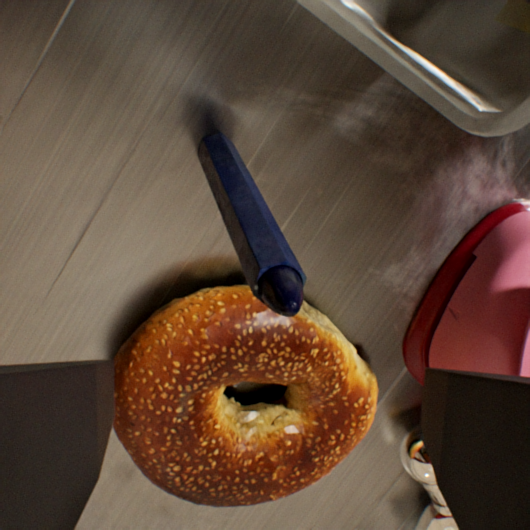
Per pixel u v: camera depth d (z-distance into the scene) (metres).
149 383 0.301
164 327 0.302
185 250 0.314
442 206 0.328
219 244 0.316
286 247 0.216
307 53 0.292
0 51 0.272
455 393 0.119
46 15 0.270
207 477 0.322
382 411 0.364
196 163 0.301
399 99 0.306
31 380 0.098
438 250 0.336
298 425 0.332
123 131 0.291
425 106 0.309
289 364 0.312
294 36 0.289
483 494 0.110
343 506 0.382
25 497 0.098
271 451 0.329
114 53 0.279
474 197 0.329
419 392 0.364
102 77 0.282
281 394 0.350
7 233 0.297
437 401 0.128
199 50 0.284
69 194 0.296
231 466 0.325
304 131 0.304
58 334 0.318
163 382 0.300
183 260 0.315
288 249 0.216
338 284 0.333
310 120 0.302
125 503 0.357
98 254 0.308
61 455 0.109
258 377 0.313
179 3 0.277
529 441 0.097
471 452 0.114
